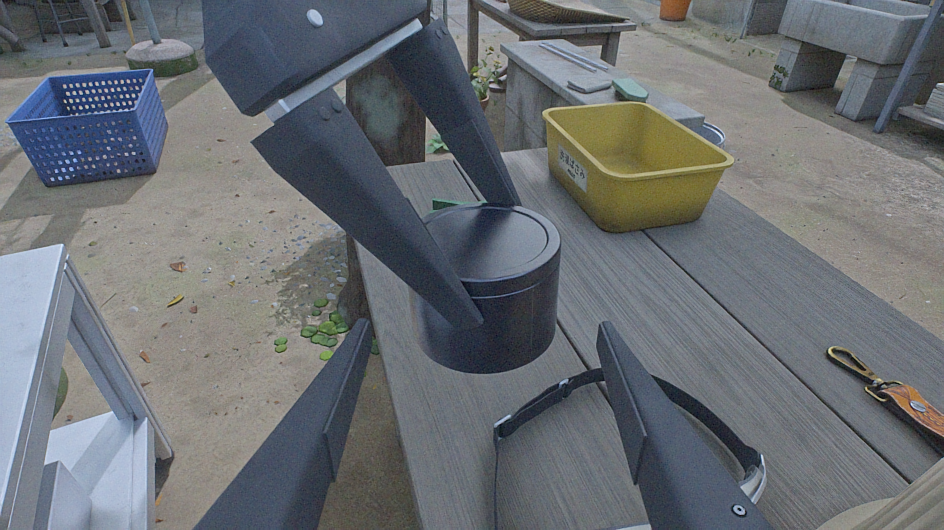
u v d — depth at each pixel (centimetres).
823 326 47.1
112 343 79.5
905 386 40.0
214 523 12.2
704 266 54.2
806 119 246.2
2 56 306.6
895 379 42.1
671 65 318.0
